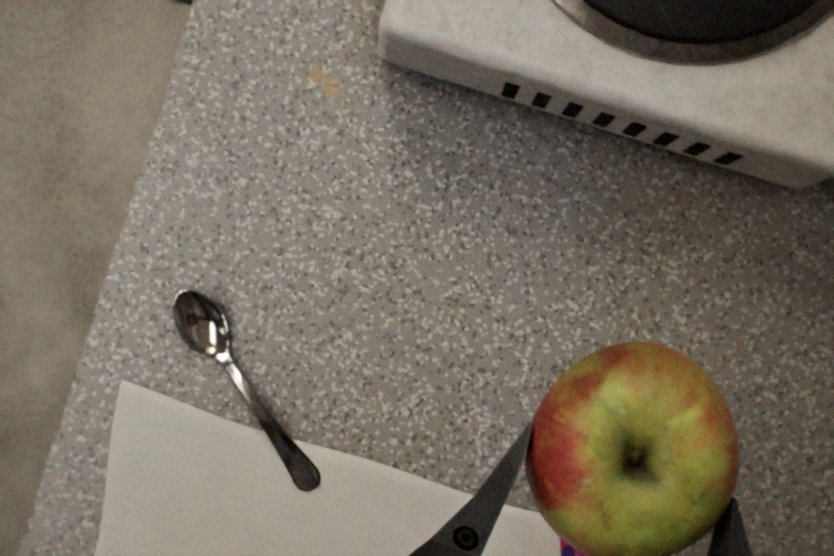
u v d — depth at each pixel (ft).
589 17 1.680
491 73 1.735
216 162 1.938
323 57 1.947
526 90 1.775
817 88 1.692
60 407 4.889
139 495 1.913
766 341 1.933
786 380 1.930
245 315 1.929
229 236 1.934
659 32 1.654
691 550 1.918
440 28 1.692
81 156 4.932
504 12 1.693
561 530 1.096
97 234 4.919
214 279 1.931
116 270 1.930
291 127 1.942
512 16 1.693
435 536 1.000
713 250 1.938
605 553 1.083
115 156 4.933
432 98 1.945
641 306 1.934
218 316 1.913
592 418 1.059
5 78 4.943
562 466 1.065
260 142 1.940
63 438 1.919
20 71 4.945
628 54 1.692
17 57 4.947
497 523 1.915
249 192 1.937
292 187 1.938
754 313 1.934
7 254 4.913
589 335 1.931
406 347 1.928
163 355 1.925
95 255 4.916
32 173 4.928
